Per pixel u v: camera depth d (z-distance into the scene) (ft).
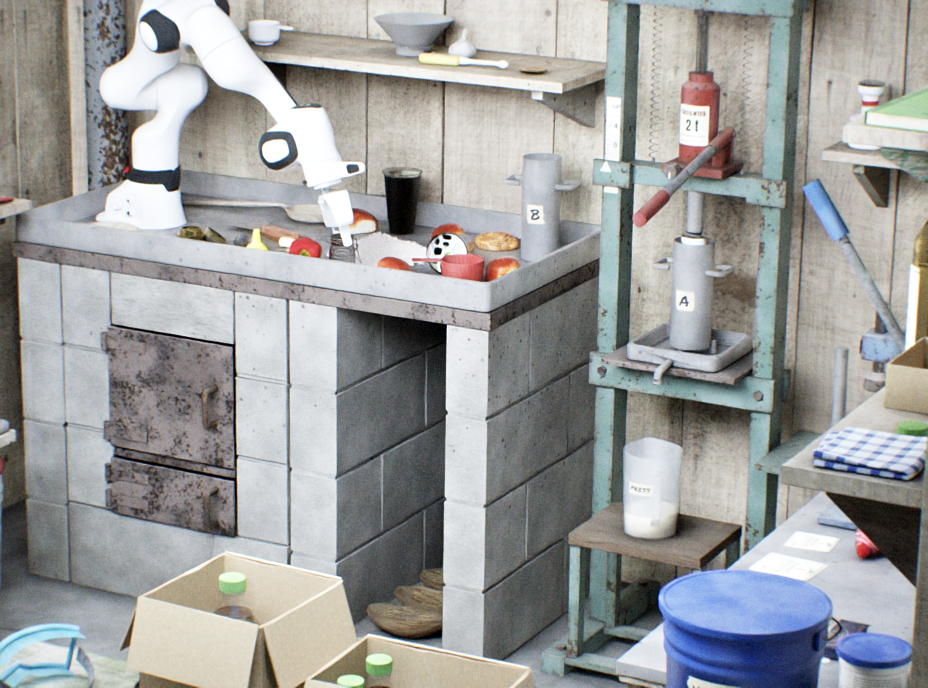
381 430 19.025
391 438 19.188
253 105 20.611
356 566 18.978
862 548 12.332
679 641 10.100
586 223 19.303
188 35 18.432
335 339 18.217
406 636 18.744
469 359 17.715
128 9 20.971
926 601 8.643
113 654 18.620
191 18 18.365
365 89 20.067
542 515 18.848
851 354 18.628
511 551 18.453
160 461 19.254
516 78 18.238
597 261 19.074
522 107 19.433
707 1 17.318
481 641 18.244
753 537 18.194
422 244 19.392
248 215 20.260
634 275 19.323
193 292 18.711
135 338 19.021
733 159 18.697
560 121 19.306
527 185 18.791
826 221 12.441
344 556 18.829
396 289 17.847
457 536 18.123
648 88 18.887
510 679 10.729
